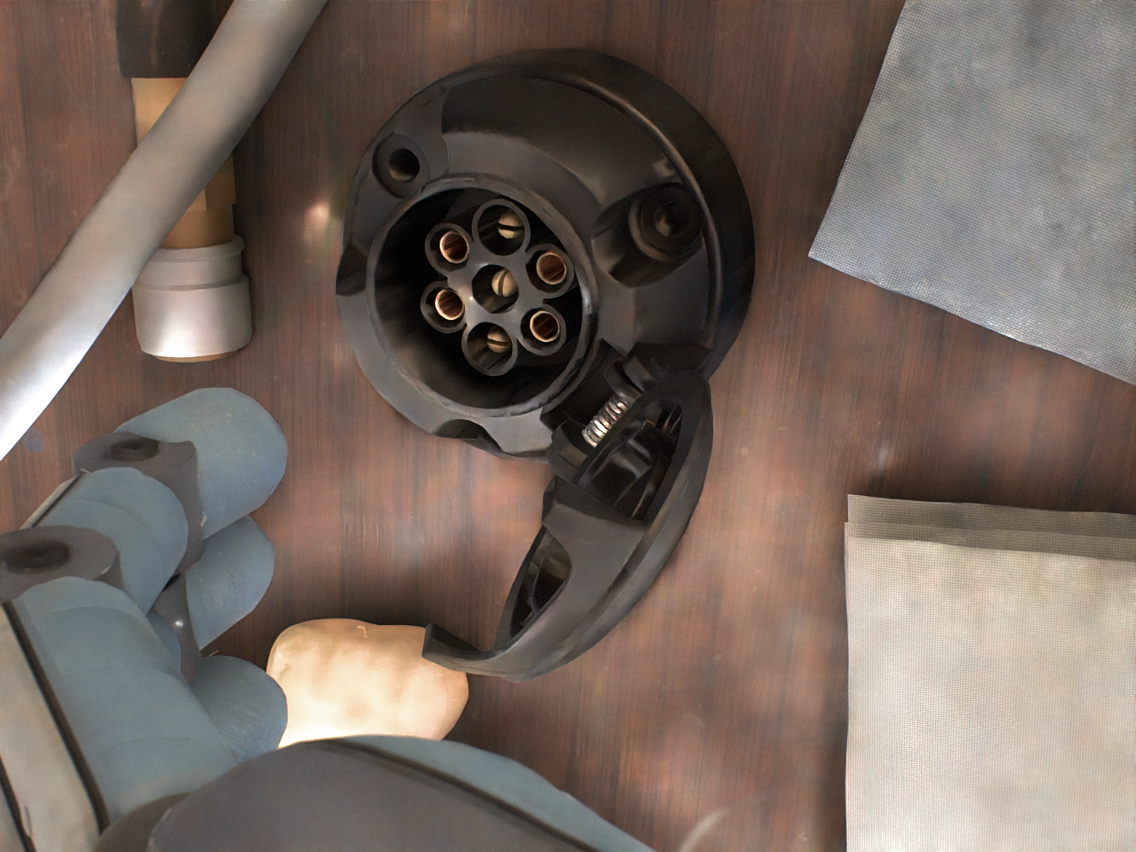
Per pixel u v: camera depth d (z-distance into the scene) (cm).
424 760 7.6
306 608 33.9
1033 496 26.6
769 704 30.2
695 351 24.9
